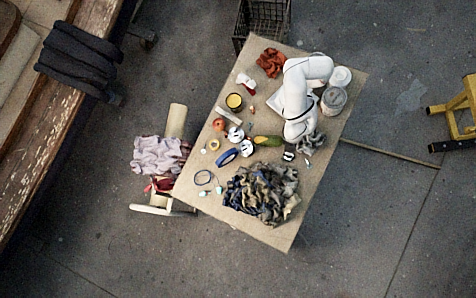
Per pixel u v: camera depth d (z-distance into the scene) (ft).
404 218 7.221
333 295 7.170
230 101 5.379
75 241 8.349
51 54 5.519
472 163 7.208
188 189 5.573
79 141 8.846
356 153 7.628
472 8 7.809
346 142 7.634
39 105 5.654
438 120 7.476
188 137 8.370
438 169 7.248
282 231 5.199
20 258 8.504
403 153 7.466
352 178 7.541
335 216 7.451
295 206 4.975
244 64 5.822
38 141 5.571
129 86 8.907
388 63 7.888
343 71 5.165
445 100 7.530
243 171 5.199
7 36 6.993
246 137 5.487
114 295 7.946
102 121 8.845
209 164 5.593
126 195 8.354
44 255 8.414
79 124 6.084
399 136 7.546
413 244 7.103
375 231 7.266
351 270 7.202
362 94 7.853
